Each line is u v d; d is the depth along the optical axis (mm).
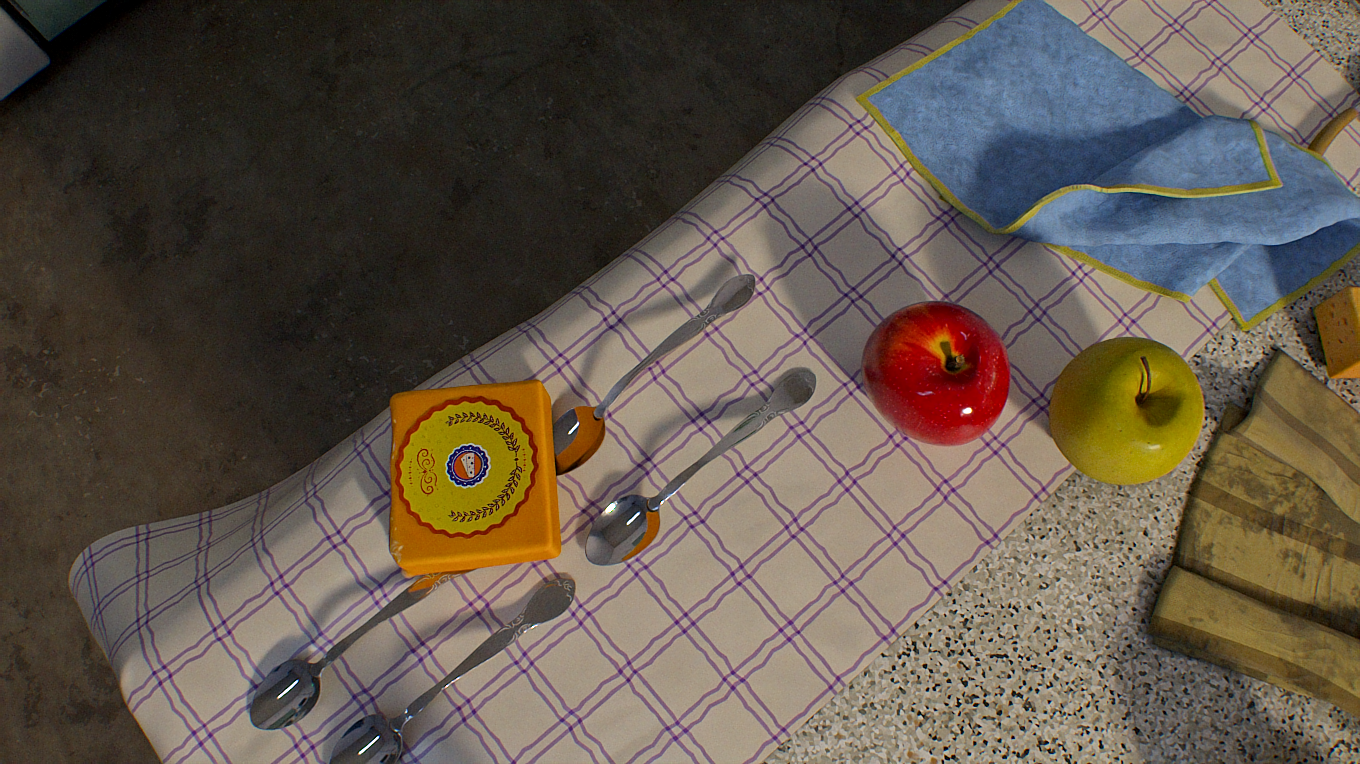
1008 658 484
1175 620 481
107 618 511
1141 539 502
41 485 1252
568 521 502
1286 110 582
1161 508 507
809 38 1466
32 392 1291
